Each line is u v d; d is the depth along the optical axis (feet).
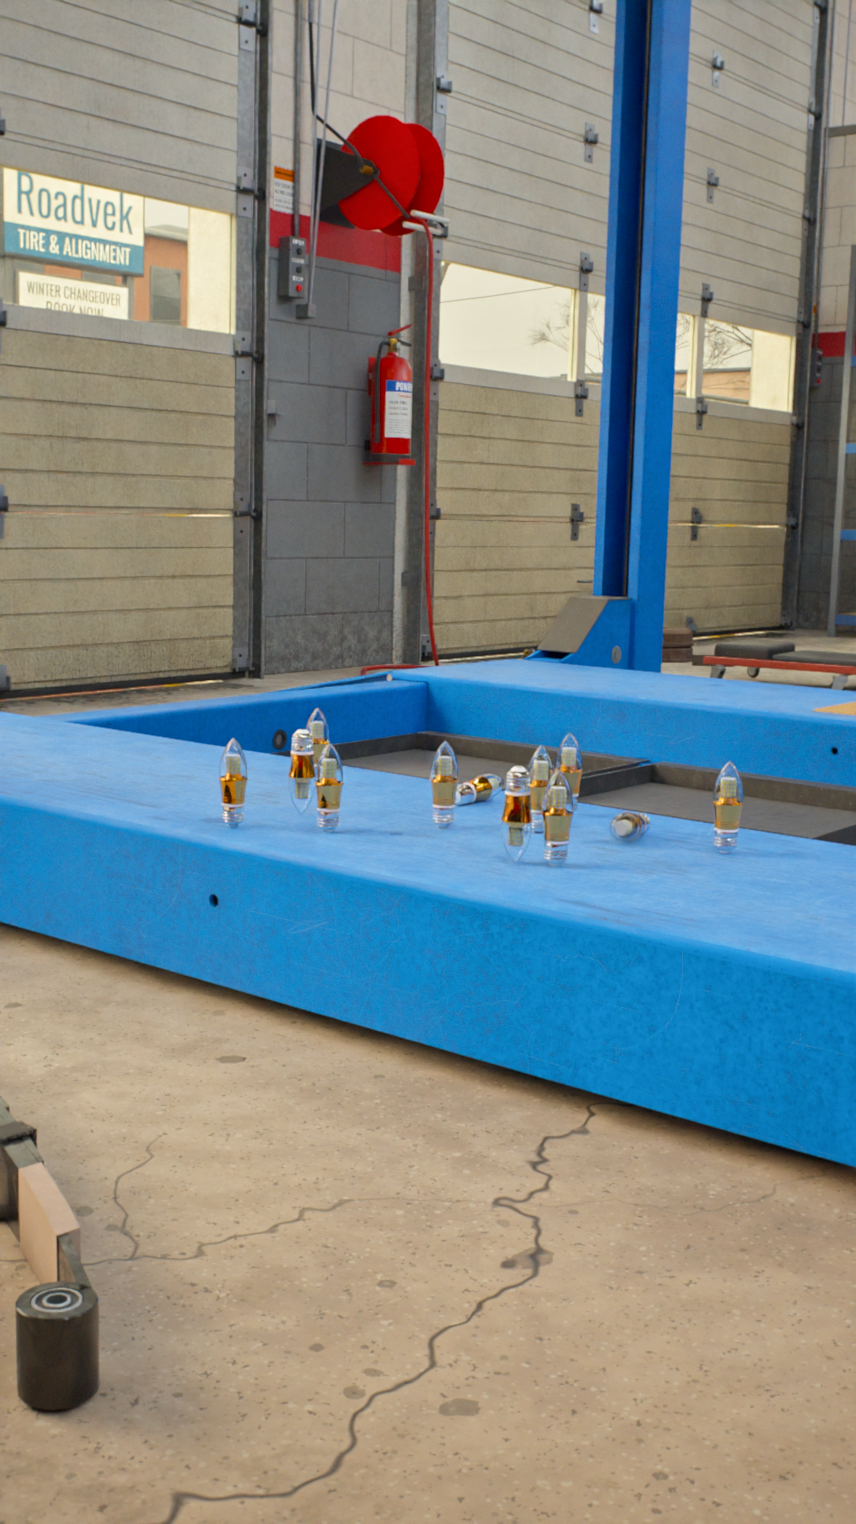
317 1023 6.121
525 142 21.013
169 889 6.370
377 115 17.865
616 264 14.571
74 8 15.320
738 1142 5.051
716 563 26.229
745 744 10.853
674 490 24.940
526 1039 5.332
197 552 17.390
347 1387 3.579
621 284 14.672
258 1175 4.711
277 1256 4.202
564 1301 3.999
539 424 21.982
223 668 17.922
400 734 12.338
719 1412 3.512
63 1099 5.269
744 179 25.517
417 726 12.488
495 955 5.378
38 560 15.774
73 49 15.370
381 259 19.425
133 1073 5.529
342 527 19.447
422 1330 3.839
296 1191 4.607
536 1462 3.310
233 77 16.982
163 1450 3.317
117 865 6.555
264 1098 5.328
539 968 5.269
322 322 18.764
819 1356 3.759
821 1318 3.940
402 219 18.360
